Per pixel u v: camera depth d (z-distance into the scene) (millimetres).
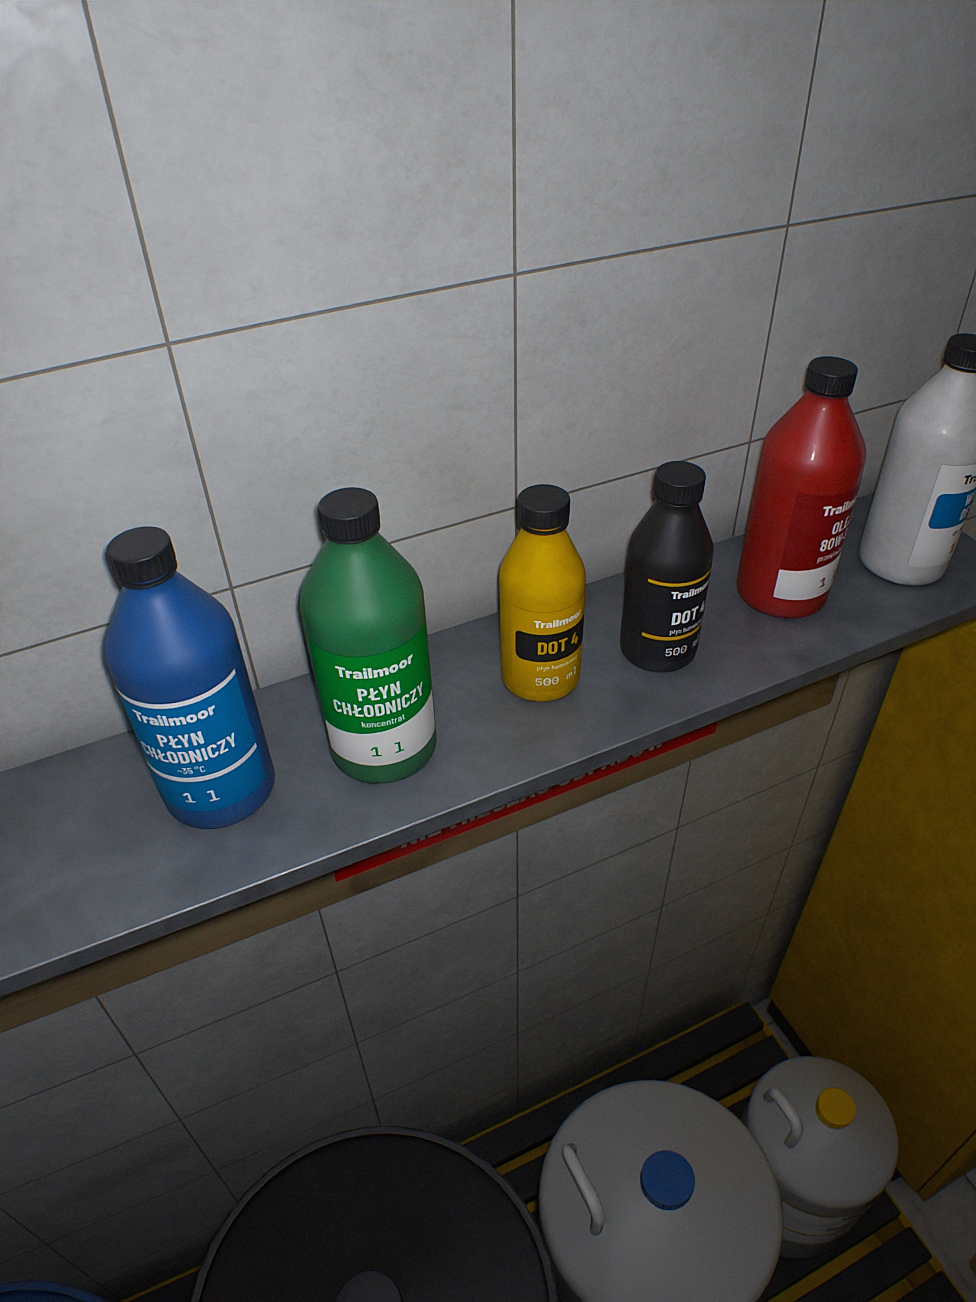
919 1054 1426
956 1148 1404
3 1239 1174
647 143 631
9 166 479
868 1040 1550
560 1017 1490
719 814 1292
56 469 593
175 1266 1463
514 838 1100
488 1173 999
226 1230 959
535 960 1323
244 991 1053
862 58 660
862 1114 1267
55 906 625
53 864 651
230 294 574
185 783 632
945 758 1186
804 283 770
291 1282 919
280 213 557
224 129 515
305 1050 1198
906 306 839
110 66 472
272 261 573
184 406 606
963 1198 1592
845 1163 1227
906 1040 1447
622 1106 1187
